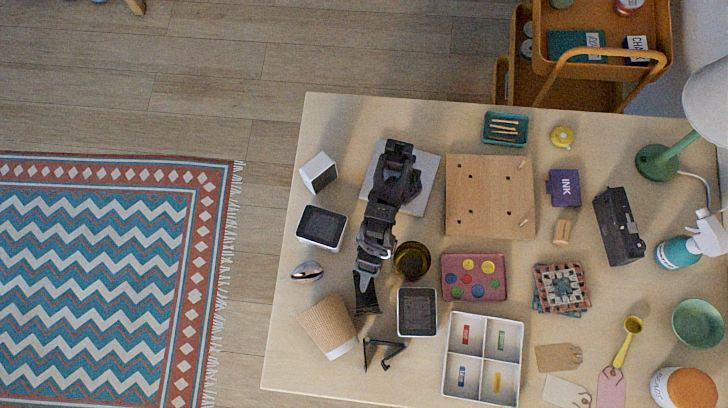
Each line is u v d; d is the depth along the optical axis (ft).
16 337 6.699
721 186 3.821
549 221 3.836
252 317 6.589
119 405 6.361
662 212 3.797
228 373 6.408
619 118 4.033
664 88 4.803
